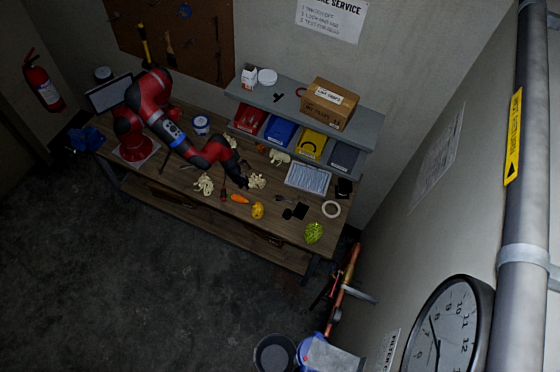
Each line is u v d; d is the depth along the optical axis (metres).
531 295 0.361
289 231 1.954
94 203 2.877
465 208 0.850
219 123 2.285
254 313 2.567
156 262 2.685
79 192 2.913
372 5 1.325
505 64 0.958
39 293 2.478
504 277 0.390
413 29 1.333
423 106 1.605
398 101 1.644
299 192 2.083
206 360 2.377
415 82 1.522
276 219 1.983
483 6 1.157
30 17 2.291
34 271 2.552
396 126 1.774
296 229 1.964
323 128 1.661
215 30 1.719
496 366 0.338
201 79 2.068
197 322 2.497
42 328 2.363
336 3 1.376
